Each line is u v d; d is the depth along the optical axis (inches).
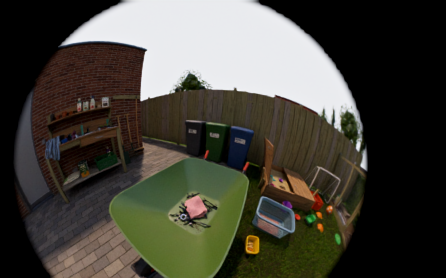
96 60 23.63
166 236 17.13
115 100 57.67
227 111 86.06
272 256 19.64
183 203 31.45
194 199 30.18
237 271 18.79
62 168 34.27
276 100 54.85
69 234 16.20
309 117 39.05
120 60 39.76
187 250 14.74
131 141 80.46
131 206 20.05
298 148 57.14
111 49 25.89
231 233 13.50
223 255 10.04
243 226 35.24
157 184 27.47
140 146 96.81
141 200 22.98
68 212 25.14
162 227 20.10
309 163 51.98
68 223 20.24
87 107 38.09
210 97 88.86
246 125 81.84
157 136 155.17
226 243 12.11
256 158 86.67
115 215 14.59
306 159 53.25
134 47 38.92
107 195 45.48
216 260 9.97
